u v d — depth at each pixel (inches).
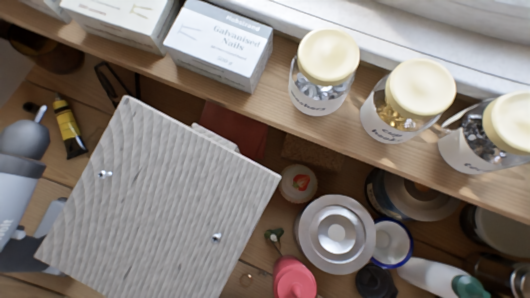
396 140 14.68
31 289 21.53
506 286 18.09
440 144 15.05
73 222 13.75
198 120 24.37
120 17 15.28
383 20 14.67
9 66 27.62
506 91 13.76
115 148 13.67
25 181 15.55
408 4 14.39
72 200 13.80
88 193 13.73
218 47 14.89
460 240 22.14
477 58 14.16
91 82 25.16
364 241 17.80
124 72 25.38
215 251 13.00
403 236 20.99
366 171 23.34
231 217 12.97
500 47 14.28
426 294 21.30
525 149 11.74
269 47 15.97
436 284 17.10
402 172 15.45
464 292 15.85
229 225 12.97
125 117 13.67
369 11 14.80
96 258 13.57
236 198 12.98
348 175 23.27
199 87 16.52
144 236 13.37
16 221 15.67
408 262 20.15
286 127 16.02
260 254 21.91
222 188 13.06
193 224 13.15
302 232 17.87
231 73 14.89
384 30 14.55
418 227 22.35
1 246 15.44
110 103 24.72
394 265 20.23
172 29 15.12
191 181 13.23
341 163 22.34
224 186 13.06
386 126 13.65
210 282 12.97
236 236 12.92
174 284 13.14
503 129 11.96
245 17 15.64
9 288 21.59
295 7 14.87
